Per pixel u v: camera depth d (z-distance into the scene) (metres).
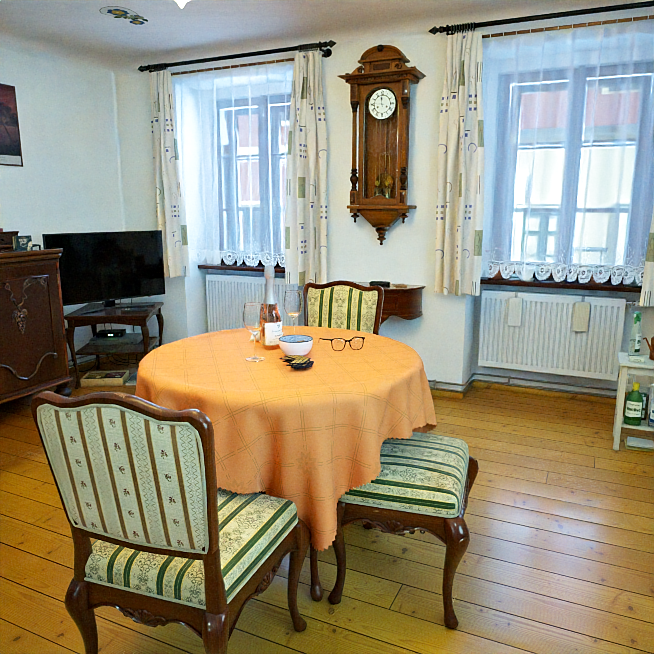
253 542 1.500
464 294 3.861
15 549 2.231
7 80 3.929
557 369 3.879
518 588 2.006
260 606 1.915
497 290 4.002
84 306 4.478
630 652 1.712
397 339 4.126
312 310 3.201
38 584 2.023
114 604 1.426
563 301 3.783
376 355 2.151
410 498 1.781
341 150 4.039
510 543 2.276
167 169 4.503
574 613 1.879
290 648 1.735
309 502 1.723
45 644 1.743
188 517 1.274
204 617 1.331
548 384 4.048
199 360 2.080
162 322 4.687
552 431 3.417
